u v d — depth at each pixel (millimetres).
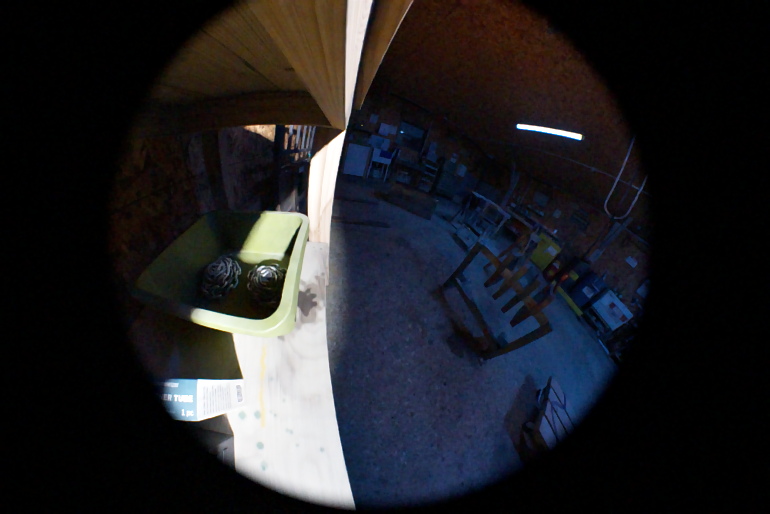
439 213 2558
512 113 1034
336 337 481
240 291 227
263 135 574
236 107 130
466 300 703
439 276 1018
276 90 148
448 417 203
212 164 197
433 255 1251
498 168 3913
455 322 670
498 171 3938
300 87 155
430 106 2323
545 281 1596
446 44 487
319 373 167
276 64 68
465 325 655
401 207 2120
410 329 601
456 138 3578
